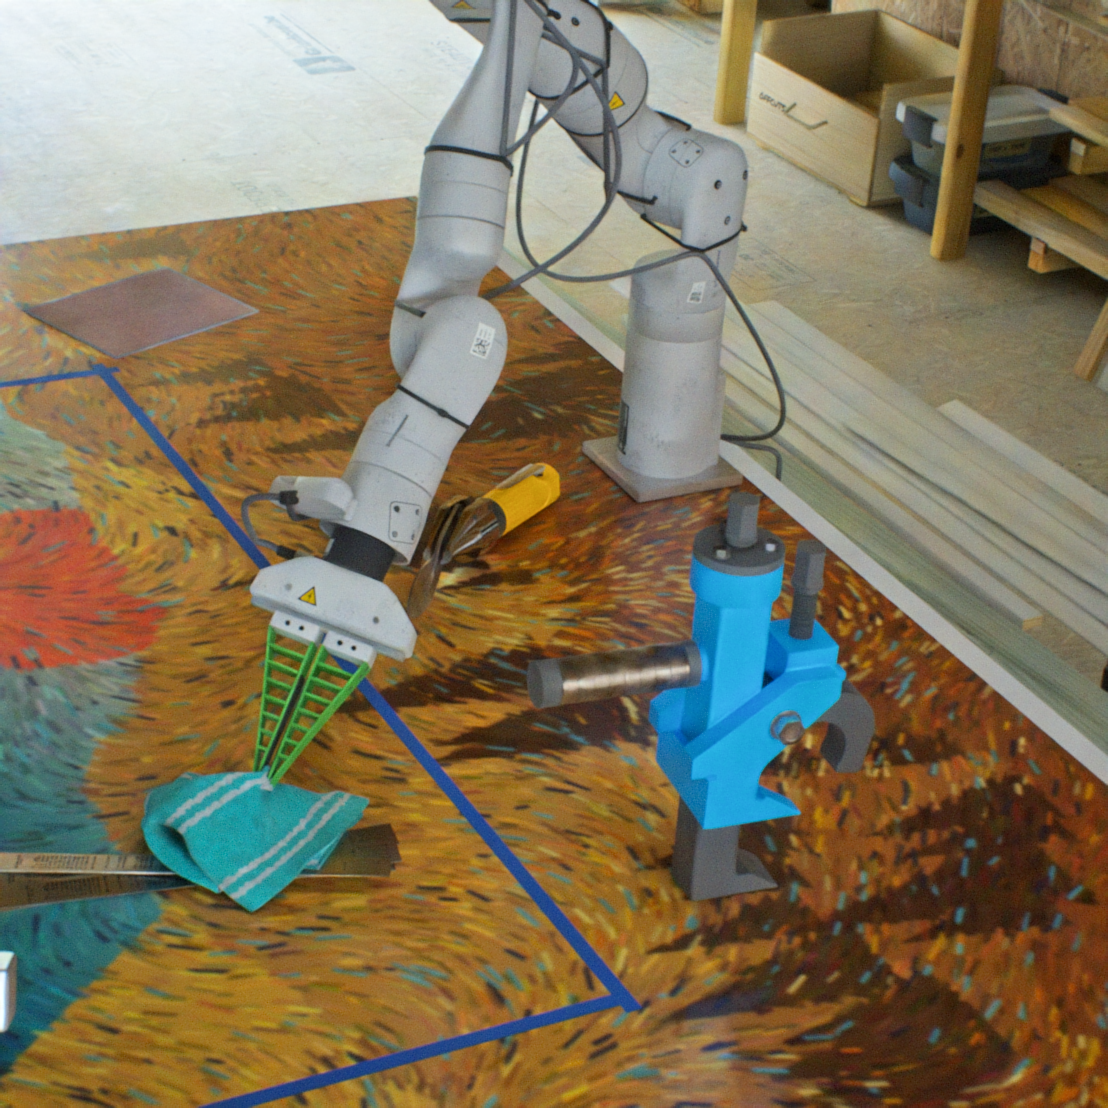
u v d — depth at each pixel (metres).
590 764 2.030
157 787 1.963
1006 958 1.841
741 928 1.853
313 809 1.921
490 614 2.229
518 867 1.901
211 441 2.490
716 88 5.707
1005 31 5.377
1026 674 3.604
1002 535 4.003
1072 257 4.851
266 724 2.051
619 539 2.366
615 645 2.196
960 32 5.514
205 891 1.851
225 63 5.878
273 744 1.886
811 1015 1.770
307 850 1.874
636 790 2.002
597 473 2.482
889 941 1.850
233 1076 1.676
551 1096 1.679
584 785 2.003
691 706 1.826
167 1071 1.676
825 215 5.262
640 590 2.283
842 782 2.030
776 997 1.785
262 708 1.891
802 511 2.445
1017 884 1.923
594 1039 1.733
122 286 2.806
